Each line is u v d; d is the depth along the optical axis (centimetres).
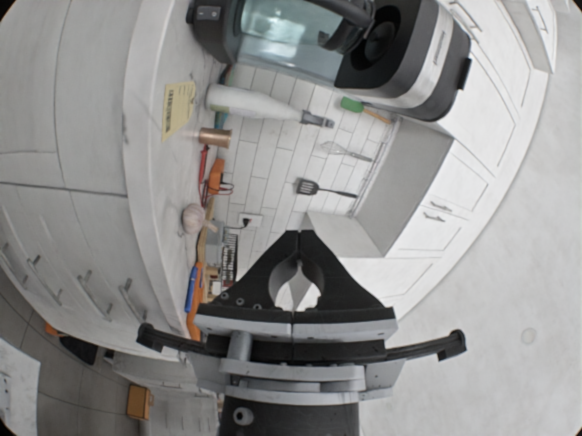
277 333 6.8
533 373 36.6
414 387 128.4
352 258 82.1
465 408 72.0
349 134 82.0
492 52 32.6
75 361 50.2
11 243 14.0
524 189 75.7
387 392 5.5
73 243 20.9
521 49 27.8
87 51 8.1
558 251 47.5
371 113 71.5
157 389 130.4
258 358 7.1
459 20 25.1
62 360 39.4
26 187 12.1
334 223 101.2
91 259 23.9
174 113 17.7
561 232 46.5
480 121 52.8
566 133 35.1
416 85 17.1
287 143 79.5
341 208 106.9
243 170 82.7
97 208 19.4
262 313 7.4
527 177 72.7
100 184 17.8
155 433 89.2
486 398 60.9
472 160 63.3
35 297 25.1
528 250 70.6
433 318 137.4
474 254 113.5
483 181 74.9
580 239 31.1
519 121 53.6
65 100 10.0
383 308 7.1
